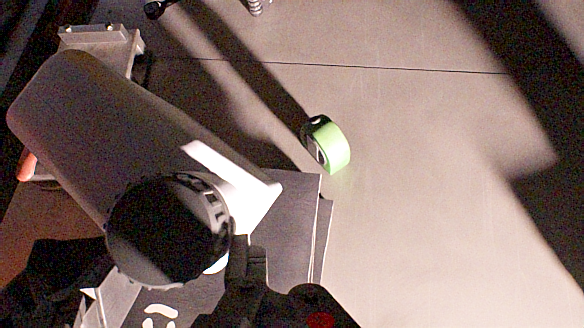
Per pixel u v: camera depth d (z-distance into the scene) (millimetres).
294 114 618
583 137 560
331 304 109
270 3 713
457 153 567
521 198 532
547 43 631
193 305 453
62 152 177
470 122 585
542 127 572
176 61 684
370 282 505
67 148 176
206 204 133
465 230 521
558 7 658
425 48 648
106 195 163
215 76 663
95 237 563
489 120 584
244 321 97
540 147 559
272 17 706
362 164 573
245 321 98
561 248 501
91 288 124
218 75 663
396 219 536
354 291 502
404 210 540
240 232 178
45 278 530
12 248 569
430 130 586
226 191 165
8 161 984
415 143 579
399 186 554
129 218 133
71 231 571
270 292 125
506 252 505
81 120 178
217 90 651
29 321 116
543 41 633
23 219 586
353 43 666
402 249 518
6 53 797
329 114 613
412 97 612
